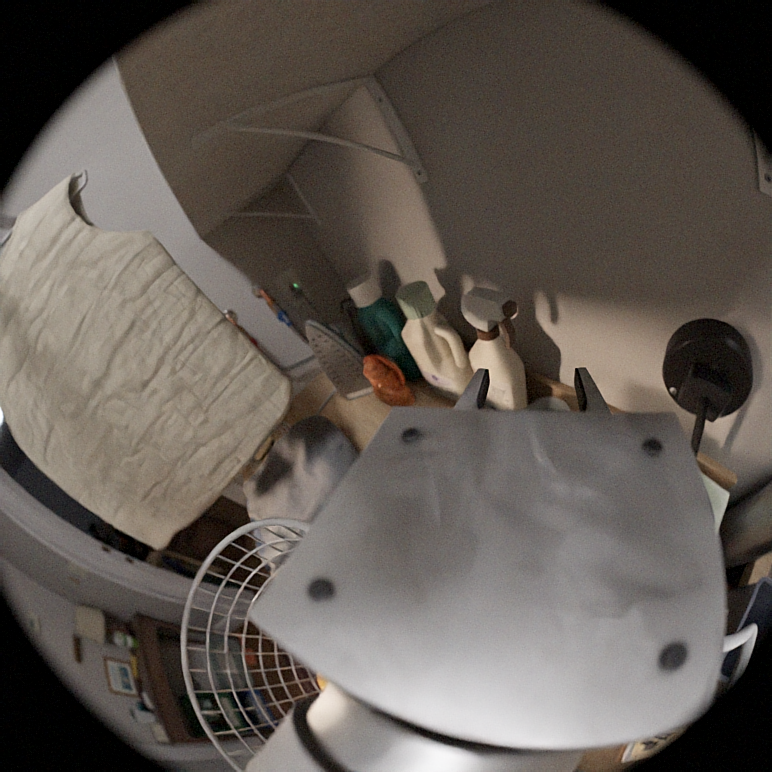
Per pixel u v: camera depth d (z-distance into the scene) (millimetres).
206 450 330
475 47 80
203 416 313
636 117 58
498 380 380
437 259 411
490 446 68
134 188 298
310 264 731
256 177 363
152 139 70
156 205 371
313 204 533
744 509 103
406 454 76
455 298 461
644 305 188
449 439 76
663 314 173
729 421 139
